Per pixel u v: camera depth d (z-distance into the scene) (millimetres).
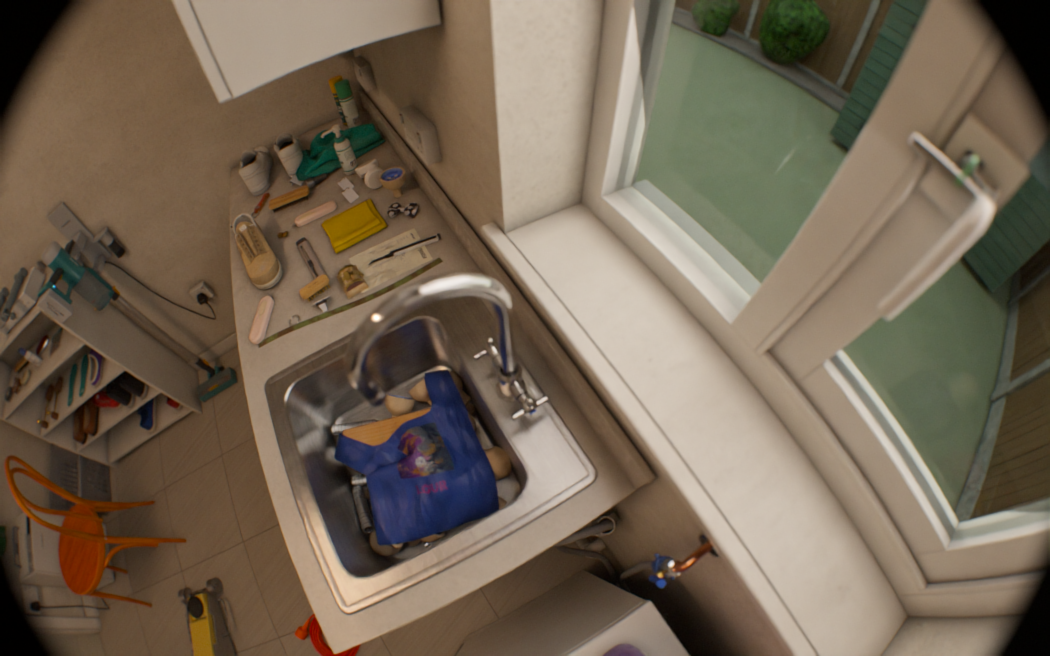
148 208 987
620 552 1033
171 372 1424
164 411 1483
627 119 489
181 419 1548
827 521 387
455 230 849
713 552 458
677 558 618
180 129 881
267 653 1047
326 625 474
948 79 123
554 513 579
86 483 1125
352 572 532
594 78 459
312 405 762
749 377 488
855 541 367
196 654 892
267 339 743
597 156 558
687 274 523
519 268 593
